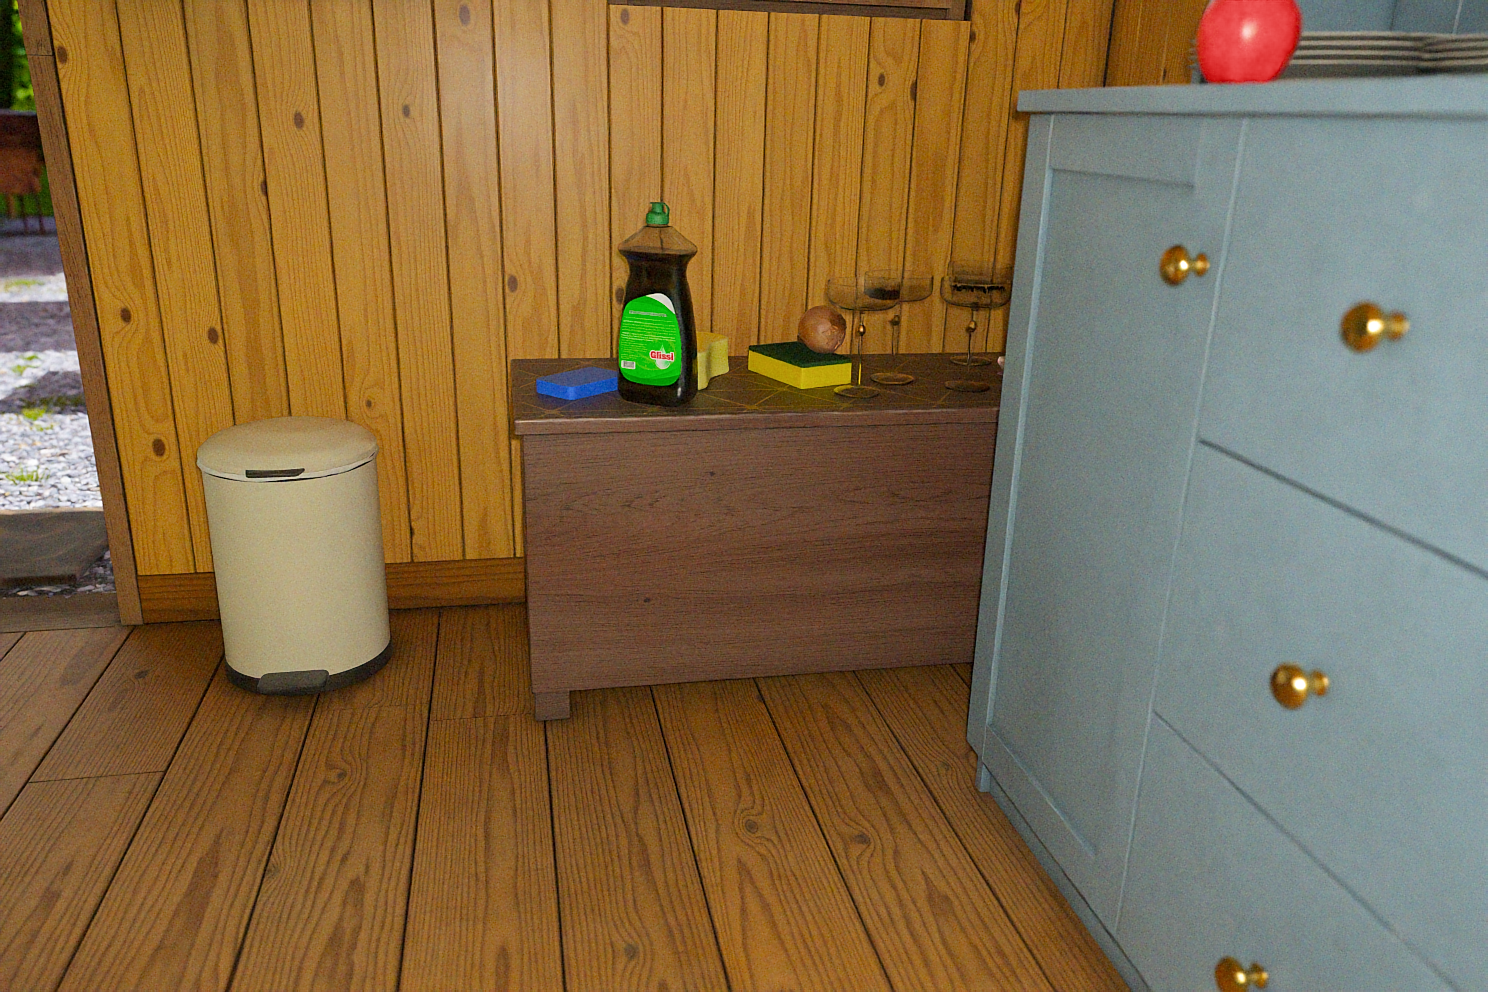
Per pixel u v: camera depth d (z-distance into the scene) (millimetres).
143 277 1769
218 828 1409
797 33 1847
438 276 1855
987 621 1429
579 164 1843
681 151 1869
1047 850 1363
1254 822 925
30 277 5477
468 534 2004
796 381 1717
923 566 1707
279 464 1611
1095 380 1160
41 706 1677
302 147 1755
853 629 1717
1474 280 697
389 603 2015
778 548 1650
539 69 1787
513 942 1229
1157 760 1061
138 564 1907
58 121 1680
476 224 1841
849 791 1520
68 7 1638
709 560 1634
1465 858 721
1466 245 702
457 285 1865
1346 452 807
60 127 1683
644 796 1496
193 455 1868
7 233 7090
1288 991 893
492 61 1770
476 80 1774
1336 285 810
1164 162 1012
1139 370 1079
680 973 1192
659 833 1420
